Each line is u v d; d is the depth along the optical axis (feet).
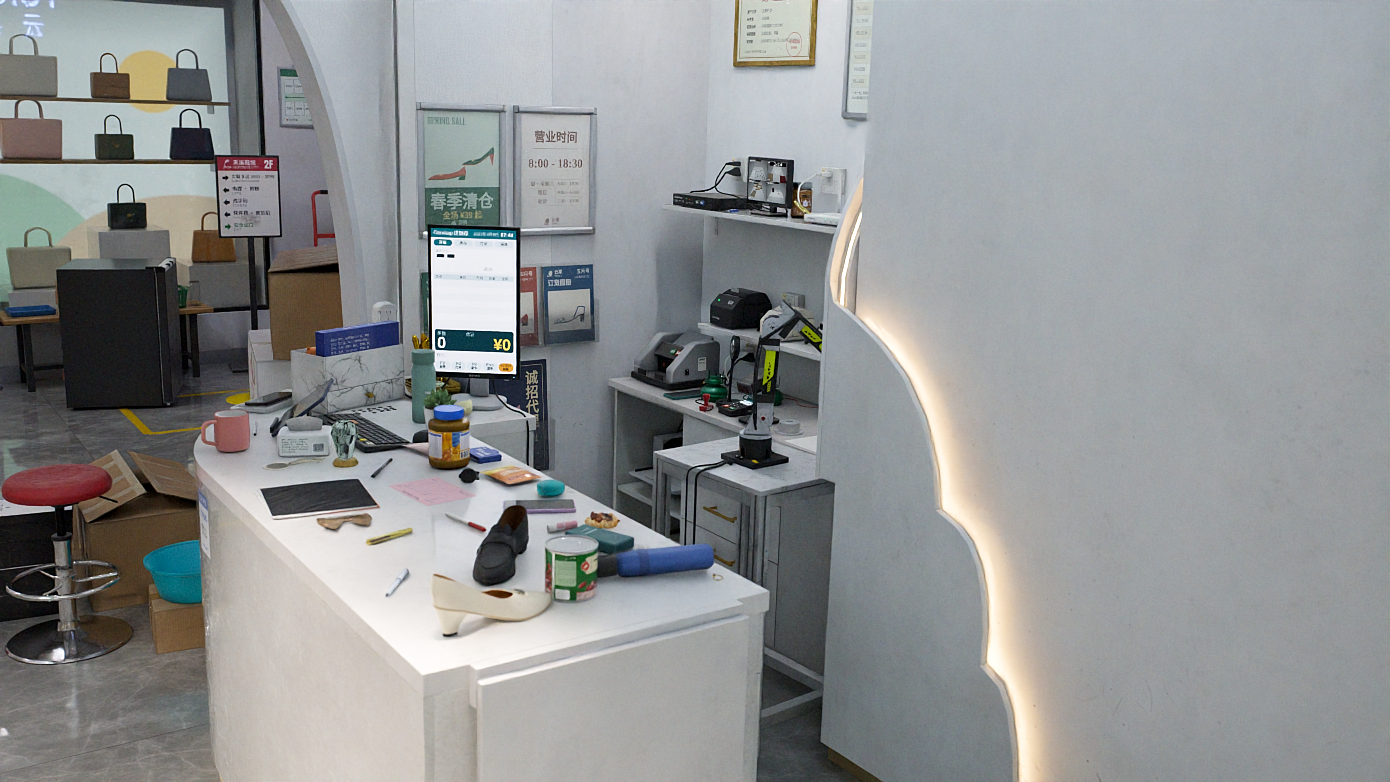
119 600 14.590
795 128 14.529
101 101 27.122
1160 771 8.699
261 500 9.231
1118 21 8.381
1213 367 8.060
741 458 11.717
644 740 7.275
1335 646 7.577
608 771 7.166
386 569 7.973
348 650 7.472
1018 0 9.042
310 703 8.222
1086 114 8.662
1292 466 7.688
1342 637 7.536
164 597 13.590
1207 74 7.892
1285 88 7.489
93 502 14.743
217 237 28.761
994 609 9.818
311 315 14.724
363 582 7.745
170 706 12.308
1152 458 8.501
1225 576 8.138
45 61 26.515
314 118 13.549
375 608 7.353
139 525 14.544
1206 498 8.195
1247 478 7.942
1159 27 8.135
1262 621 7.955
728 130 15.579
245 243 29.959
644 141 15.457
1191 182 8.058
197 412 23.793
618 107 15.155
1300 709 7.803
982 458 9.764
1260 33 7.582
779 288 15.063
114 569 13.920
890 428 10.306
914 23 9.897
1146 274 8.397
